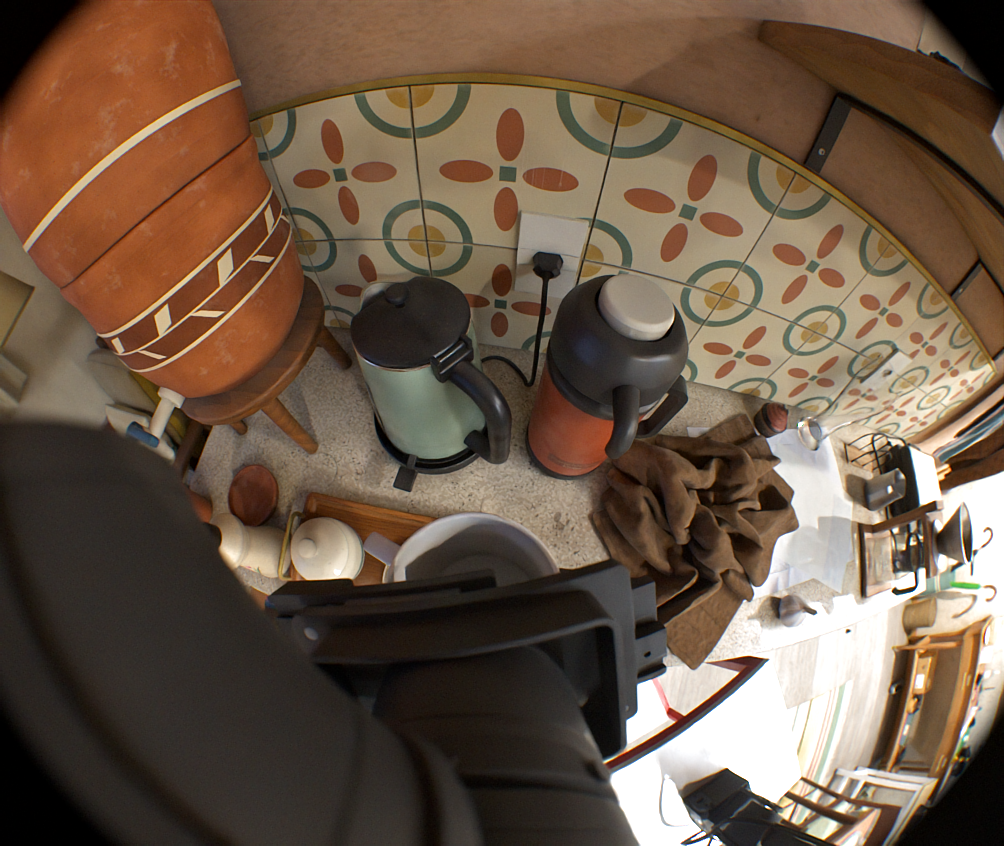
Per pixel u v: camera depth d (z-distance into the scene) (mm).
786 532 394
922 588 296
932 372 290
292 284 300
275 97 204
